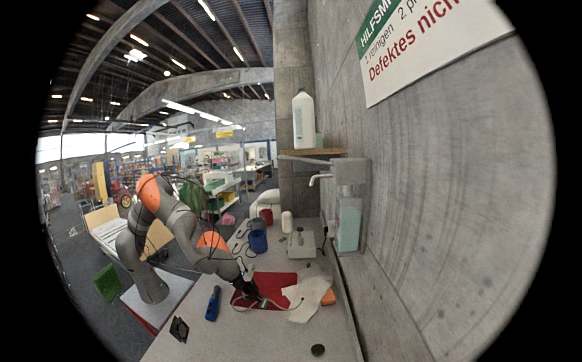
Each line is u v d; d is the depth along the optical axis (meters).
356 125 0.481
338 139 0.751
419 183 0.200
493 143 0.066
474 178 0.095
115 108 8.859
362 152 0.450
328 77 0.824
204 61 8.538
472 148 0.096
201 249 0.467
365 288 0.378
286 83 1.601
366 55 0.300
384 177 0.321
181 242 0.450
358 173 0.392
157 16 2.668
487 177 0.076
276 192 2.636
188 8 3.214
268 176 9.597
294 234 1.034
